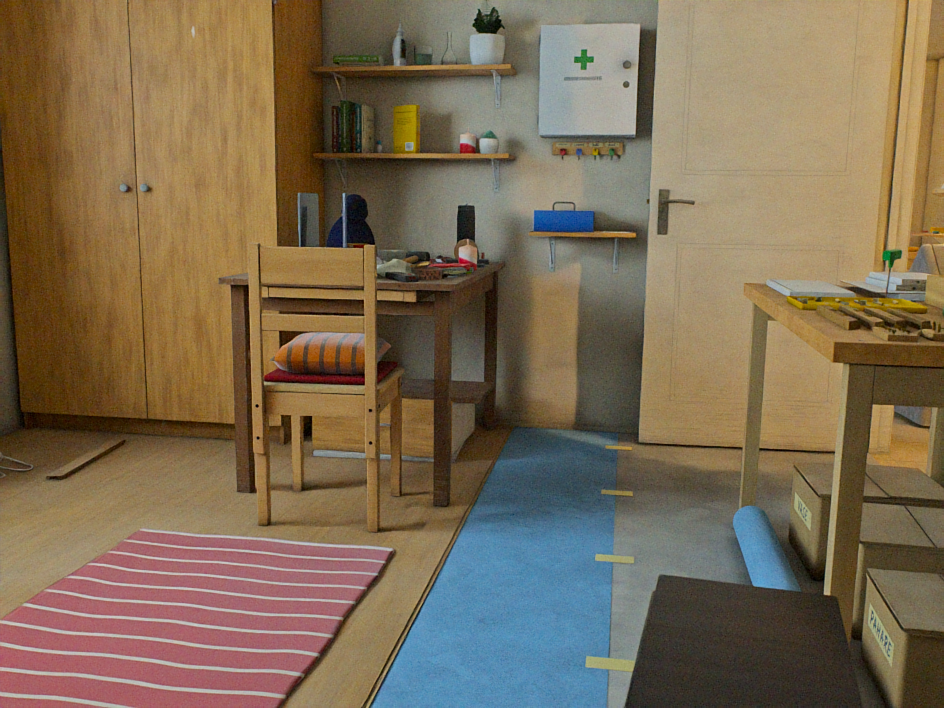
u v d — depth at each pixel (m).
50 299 3.828
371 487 2.757
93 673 1.923
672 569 2.547
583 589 2.402
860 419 1.590
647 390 3.836
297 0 3.714
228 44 3.515
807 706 0.908
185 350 3.757
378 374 2.822
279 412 2.754
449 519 2.904
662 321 3.780
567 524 2.891
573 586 2.421
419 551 2.633
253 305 2.685
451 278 3.077
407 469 3.445
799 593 1.174
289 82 3.664
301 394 2.736
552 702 1.854
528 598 2.343
